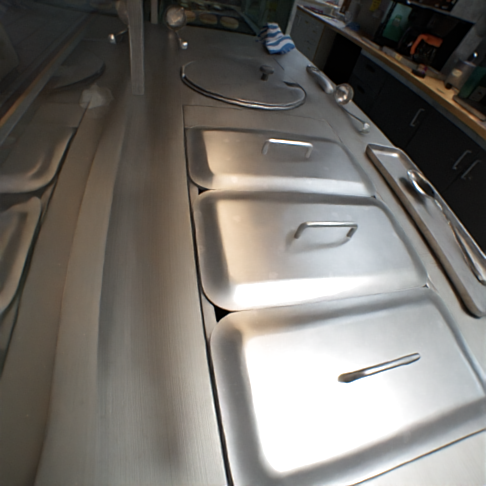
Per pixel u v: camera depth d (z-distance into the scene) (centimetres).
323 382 23.9
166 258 29.9
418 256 38.0
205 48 80.2
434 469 21.3
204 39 87.6
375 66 191.1
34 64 245.9
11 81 214.5
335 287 31.3
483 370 28.8
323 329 27.3
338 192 42.9
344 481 19.2
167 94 53.8
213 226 32.7
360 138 59.4
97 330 23.5
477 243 128.7
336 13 284.4
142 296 26.6
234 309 27.3
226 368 23.6
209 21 110.5
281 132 51.1
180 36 85.4
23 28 301.3
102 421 19.1
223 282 28.5
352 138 58.3
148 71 60.4
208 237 32.1
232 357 24.0
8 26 294.7
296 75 79.1
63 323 23.1
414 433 22.1
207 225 33.0
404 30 185.2
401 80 169.0
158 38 79.9
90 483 16.5
